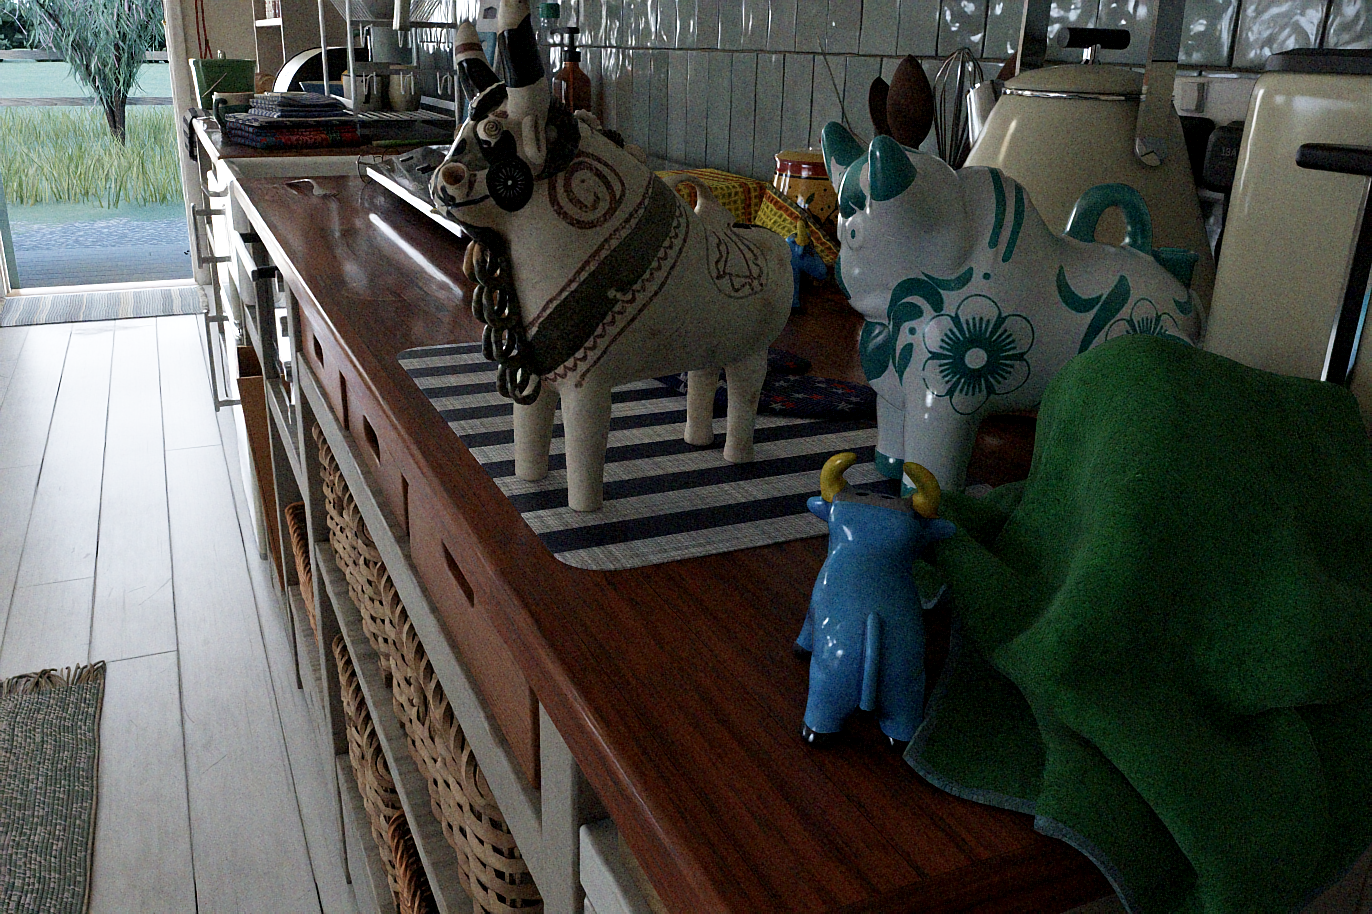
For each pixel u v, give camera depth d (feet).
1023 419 2.237
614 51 5.916
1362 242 1.388
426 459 1.947
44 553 8.295
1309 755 1.116
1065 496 1.290
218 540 8.586
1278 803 1.077
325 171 6.992
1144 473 1.172
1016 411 1.745
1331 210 1.420
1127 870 1.038
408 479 2.043
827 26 4.063
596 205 1.594
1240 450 1.205
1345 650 1.158
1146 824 1.064
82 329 14.589
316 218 4.503
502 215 1.558
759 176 4.664
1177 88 2.679
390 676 3.503
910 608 1.177
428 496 1.886
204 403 11.765
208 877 5.139
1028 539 1.324
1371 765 1.164
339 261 3.648
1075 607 1.130
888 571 1.232
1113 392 1.251
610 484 1.846
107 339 14.137
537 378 1.700
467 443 2.018
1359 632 1.172
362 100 8.363
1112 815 1.044
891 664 1.121
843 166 1.753
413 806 2.975
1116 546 1.146
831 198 3.573
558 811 1.557
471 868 2.437
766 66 4.500
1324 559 1.221
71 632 7.210
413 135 7.951
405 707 3.056
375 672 3.601
